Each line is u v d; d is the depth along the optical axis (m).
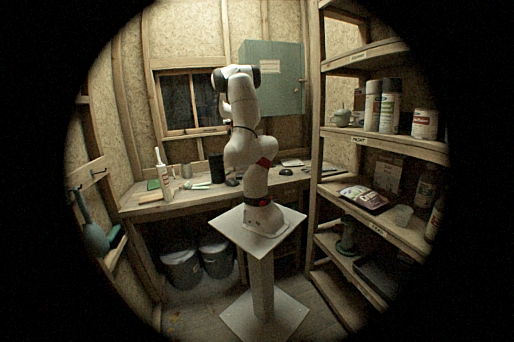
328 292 1.052
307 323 0.964
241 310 1.076
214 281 1.324
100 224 0.736
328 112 1.336
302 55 1.177
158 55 1.142
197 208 0.994
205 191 1.032
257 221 0.707
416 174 0.760
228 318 1.022
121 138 1.110
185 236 1.568
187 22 1.130
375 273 0.770
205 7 1.131
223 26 1.162
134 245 0.933
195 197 0.962
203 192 1.020
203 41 1.206
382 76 0.847
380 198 0.708
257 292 0.909
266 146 0.671
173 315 1.033
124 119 1.110
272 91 1.189
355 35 0.940
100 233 0.534
